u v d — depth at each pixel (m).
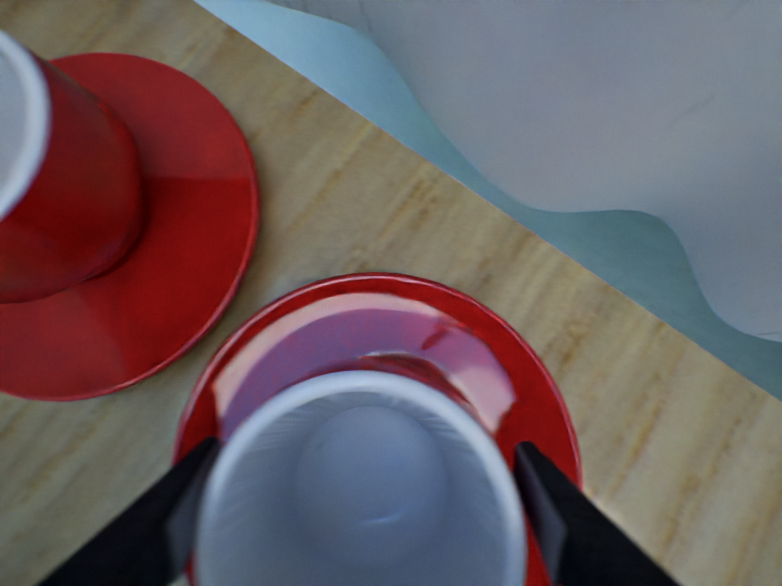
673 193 0.182
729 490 0.182
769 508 0.180
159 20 0.230
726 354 0.419
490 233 0.204
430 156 0.455
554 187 0.181
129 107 0.205
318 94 0.220
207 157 0.199
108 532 0.089
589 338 0.194
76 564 0.081
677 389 0.189
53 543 0.186
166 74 0.203
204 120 0.200
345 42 0.375
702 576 0.176
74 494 0.189
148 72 0.204
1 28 0.232
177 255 0.192
